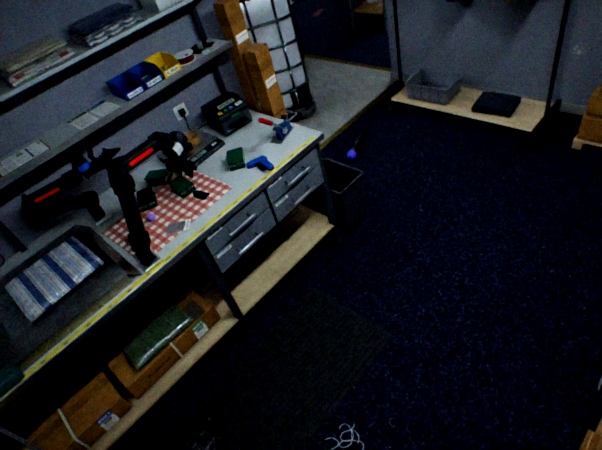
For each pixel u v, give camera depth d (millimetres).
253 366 2378
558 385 1954
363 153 3542
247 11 3413
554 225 2593
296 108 4073
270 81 2480
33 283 1799
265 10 3458
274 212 2260
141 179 2370
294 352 2384
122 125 2320
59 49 1824
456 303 2374
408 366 2182
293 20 3657
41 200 1979
